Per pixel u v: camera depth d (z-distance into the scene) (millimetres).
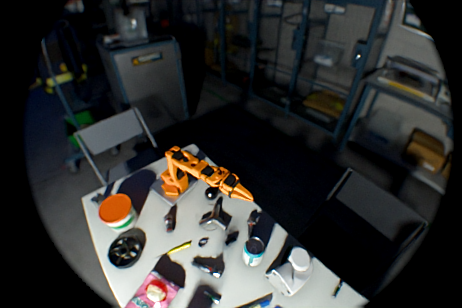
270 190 1697
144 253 609
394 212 745
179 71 1899
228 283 549
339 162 1984
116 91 2043
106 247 611
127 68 1557
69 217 1385
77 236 1268
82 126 1993
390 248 1239
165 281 511
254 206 774
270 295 521
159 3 4616
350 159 2021
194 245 643
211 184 563
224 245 647
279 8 2613
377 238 1317
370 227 1395
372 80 1546
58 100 3061
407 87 1406
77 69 1793
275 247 643
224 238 667
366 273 779
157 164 949
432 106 1218
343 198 935
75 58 1858
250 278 562
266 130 2422
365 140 1915
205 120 2582
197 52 3937
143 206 758
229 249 636
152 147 2125
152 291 483
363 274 777
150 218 717
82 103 2474
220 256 616
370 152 2113
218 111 2778
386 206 771
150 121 1957
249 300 511
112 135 1234
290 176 1829
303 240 932
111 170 1275
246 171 1870
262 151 2106
